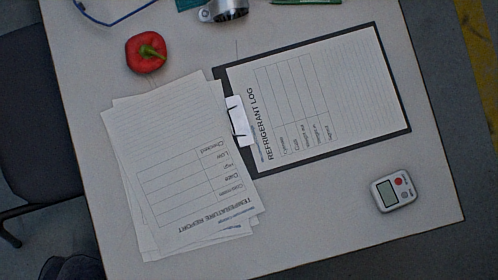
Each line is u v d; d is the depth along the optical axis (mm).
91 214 1838
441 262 2560
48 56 2143
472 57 2645
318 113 1868
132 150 1854
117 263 1825
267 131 1862
